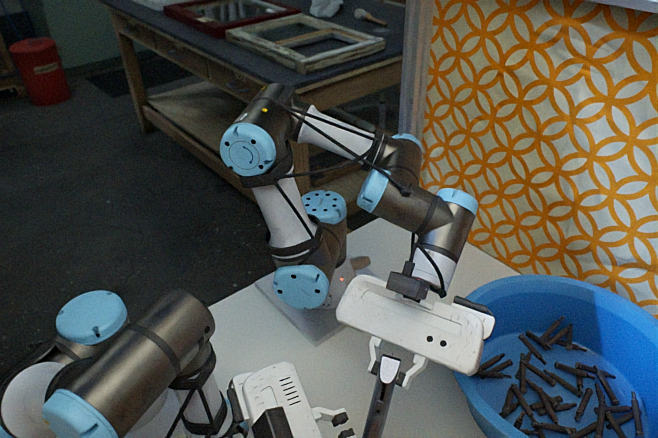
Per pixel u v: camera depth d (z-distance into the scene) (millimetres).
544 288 886
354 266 1001
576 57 792
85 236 2489
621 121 776
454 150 1072
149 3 2653
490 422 670
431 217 684
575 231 916
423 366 650
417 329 657
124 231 2514
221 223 2548
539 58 841
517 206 998
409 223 691
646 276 842
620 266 872
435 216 683
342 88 1978
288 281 789
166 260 2326
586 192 869
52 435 595
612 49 746
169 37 2329
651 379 792
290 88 772
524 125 914
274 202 731
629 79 744
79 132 3434
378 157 761
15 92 3919
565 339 912
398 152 755
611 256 878
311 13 2489
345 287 967
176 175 2941
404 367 876
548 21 805
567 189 895
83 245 2431
